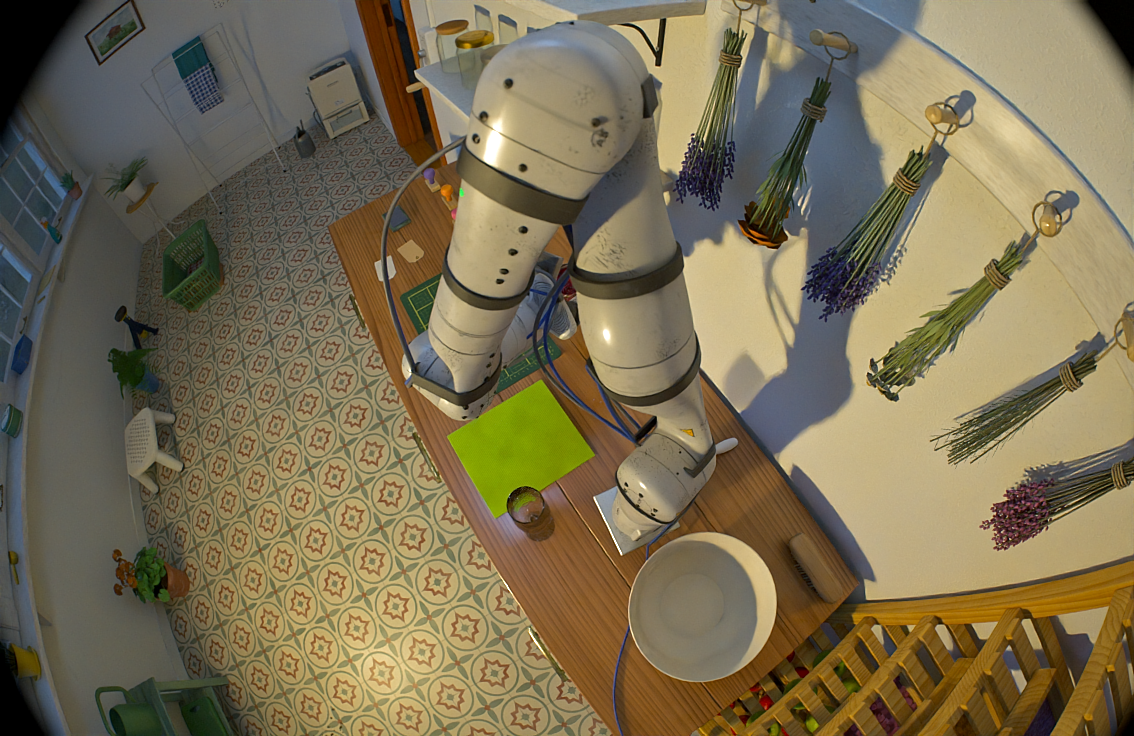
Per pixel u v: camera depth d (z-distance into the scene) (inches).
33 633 17.64
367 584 59.26
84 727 18.72
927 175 12.23
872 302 18.23
